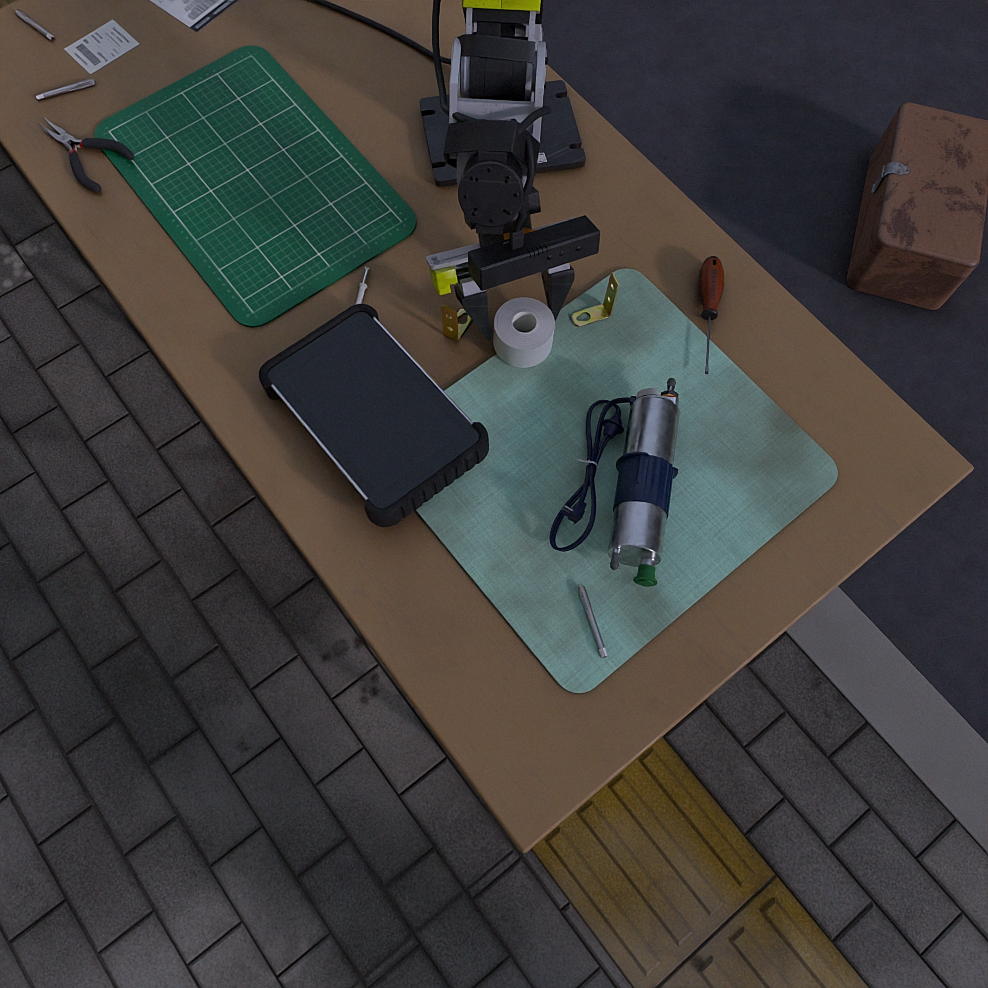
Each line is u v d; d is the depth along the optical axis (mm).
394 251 977
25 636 1556
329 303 951
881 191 1771
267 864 1424
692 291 961
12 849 1427
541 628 818
